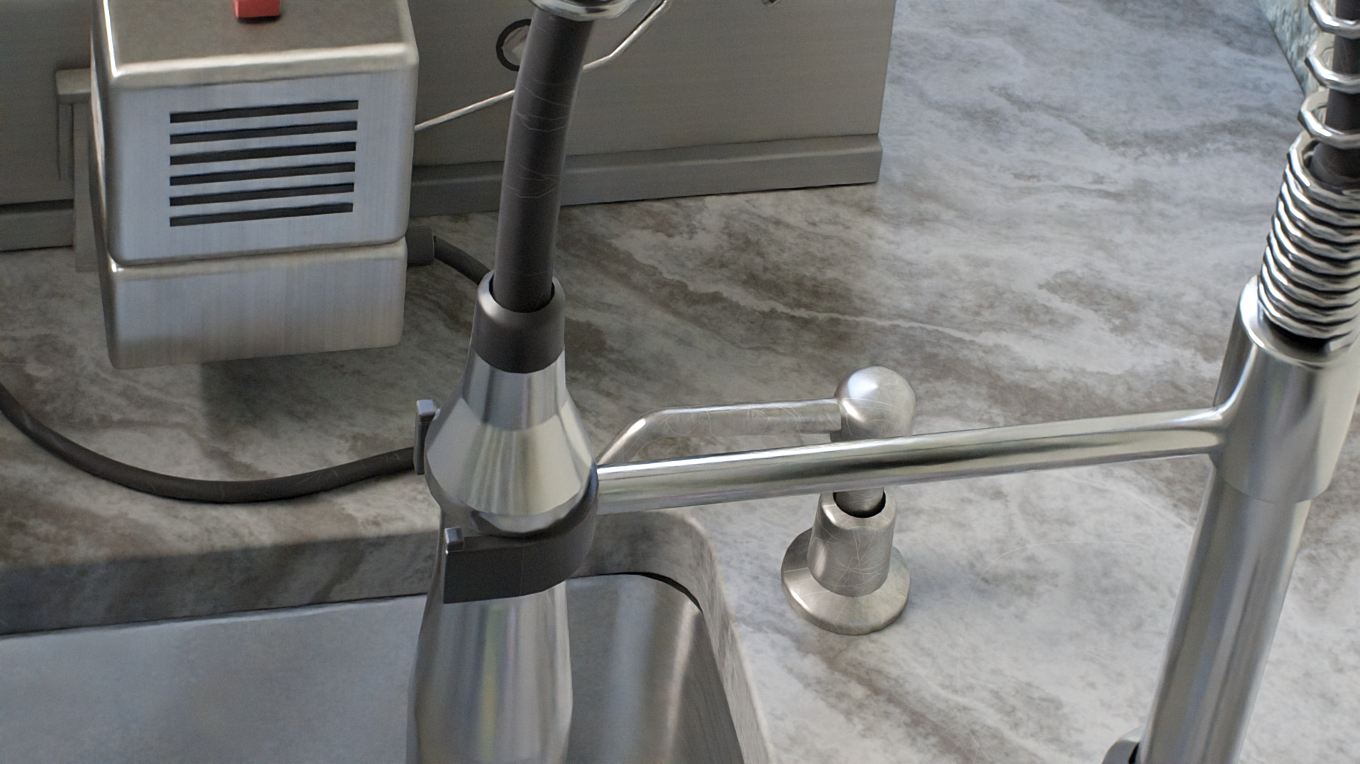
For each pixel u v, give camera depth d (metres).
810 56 1.220
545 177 0.743
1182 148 1.291
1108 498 1.156
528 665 0.825
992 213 1.253
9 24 1.122
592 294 1.200
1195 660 0.897
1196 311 1.227
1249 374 0.833
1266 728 1.091
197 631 1.123
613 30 1.182
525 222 0.750
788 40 1.213
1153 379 1.200
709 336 1.191
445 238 1.212
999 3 1.341
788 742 1.067
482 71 1.181
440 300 1.190
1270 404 0.832
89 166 1.139
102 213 1.093
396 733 1.176
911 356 1.195
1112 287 1.231
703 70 1.213
